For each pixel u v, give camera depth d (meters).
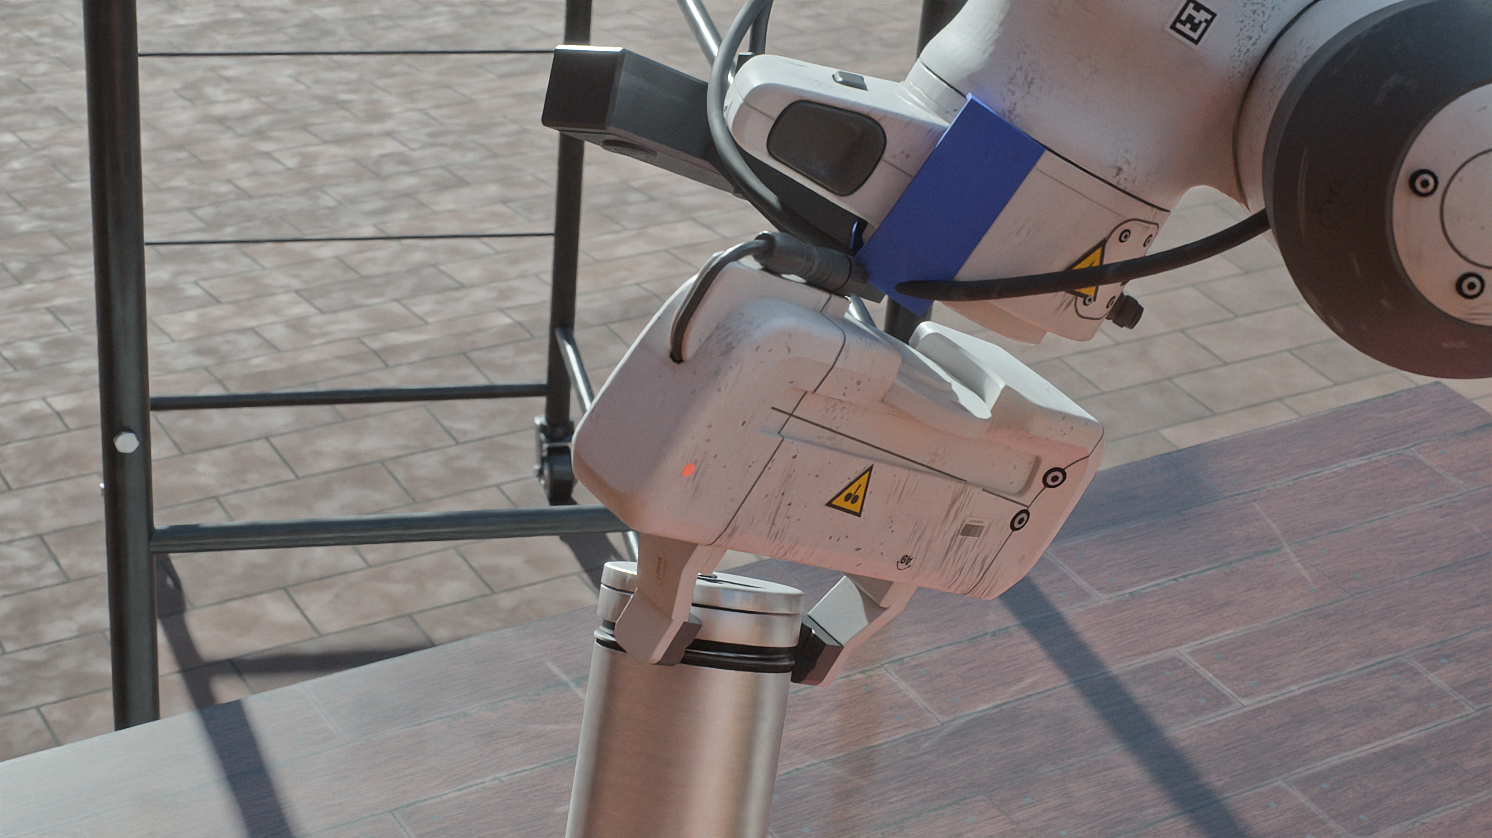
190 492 3.038
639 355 0.760
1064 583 1.616
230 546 1.663
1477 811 1.453
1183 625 1.587
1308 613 1.609
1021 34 0.769
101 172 1.518
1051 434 0.846
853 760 1.448
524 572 2.952
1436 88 0.681
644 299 3.534
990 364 0.852
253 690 2.726
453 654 1.502
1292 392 3.456
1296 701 1.529
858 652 1.536
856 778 1.434
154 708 1.710
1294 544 1.676
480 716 1.455
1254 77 0.783
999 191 0.767
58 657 2.748
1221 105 0.781
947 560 0.866
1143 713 1.507
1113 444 3.302
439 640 2.828
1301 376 3.496
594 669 0.847
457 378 3.313
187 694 2.711
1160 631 1.580
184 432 3.150
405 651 2.806
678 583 0.795
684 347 0.747
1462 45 0.685
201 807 1.369
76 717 2.664
